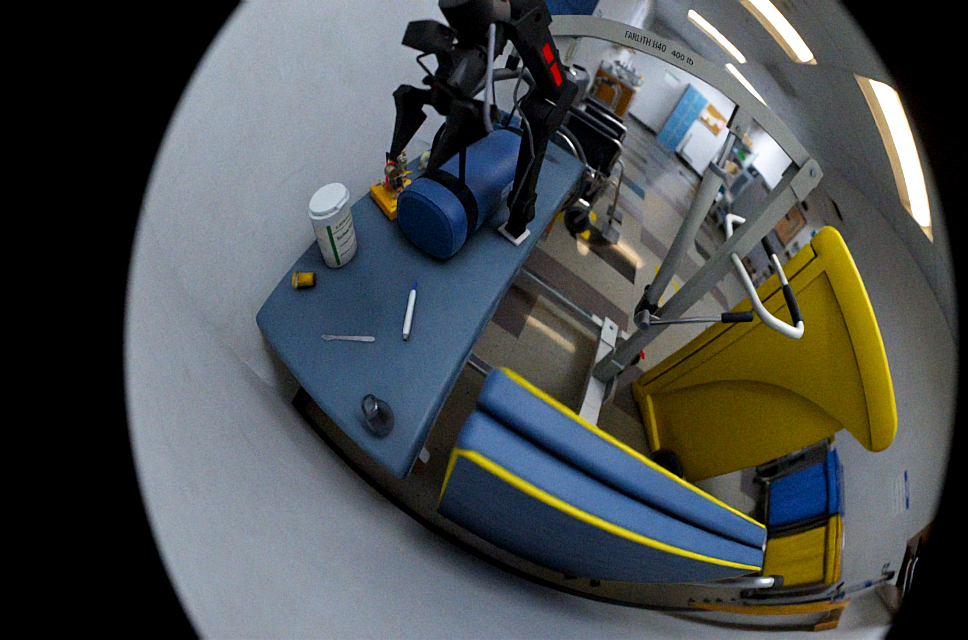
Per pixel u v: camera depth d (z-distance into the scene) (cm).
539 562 75.9
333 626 8.5
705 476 98.6
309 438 52.9
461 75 20.3
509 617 34.0
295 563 10.7
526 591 59.9
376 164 65.3
